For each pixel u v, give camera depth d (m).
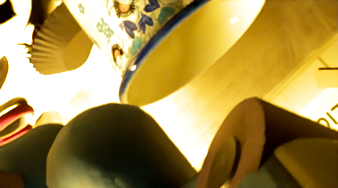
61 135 0.080
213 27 0.319
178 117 0.443
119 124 0.076
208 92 0.423
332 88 0.397
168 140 0.082
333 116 0.400
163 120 0.452
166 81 0.318
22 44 0.380
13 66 0.417
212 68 0.418
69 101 0.509
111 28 0.257
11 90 0.448
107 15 0.256
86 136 0.075
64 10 0.372
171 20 0.232
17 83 0.445
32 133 0.112
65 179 0.075
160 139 0.079
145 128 0.078
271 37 0.387
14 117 0.468
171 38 0.326
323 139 0.050
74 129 0.077
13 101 0.467
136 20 0.245
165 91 0.316
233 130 0.060
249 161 0.052
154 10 0.241
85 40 0.378
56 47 0.365
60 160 0.075
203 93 0.426
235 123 0.060
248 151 0.053
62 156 0.075
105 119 0.077
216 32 0.320
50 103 0.524
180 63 0.323
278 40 0.385
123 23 0.250
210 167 0.061
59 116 0.520
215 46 0.323
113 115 0.078
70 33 0.366
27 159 0.104
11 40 0.235
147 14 0.242
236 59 0.405
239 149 0.056
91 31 0.273
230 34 0.318
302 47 0.376
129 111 0.080
